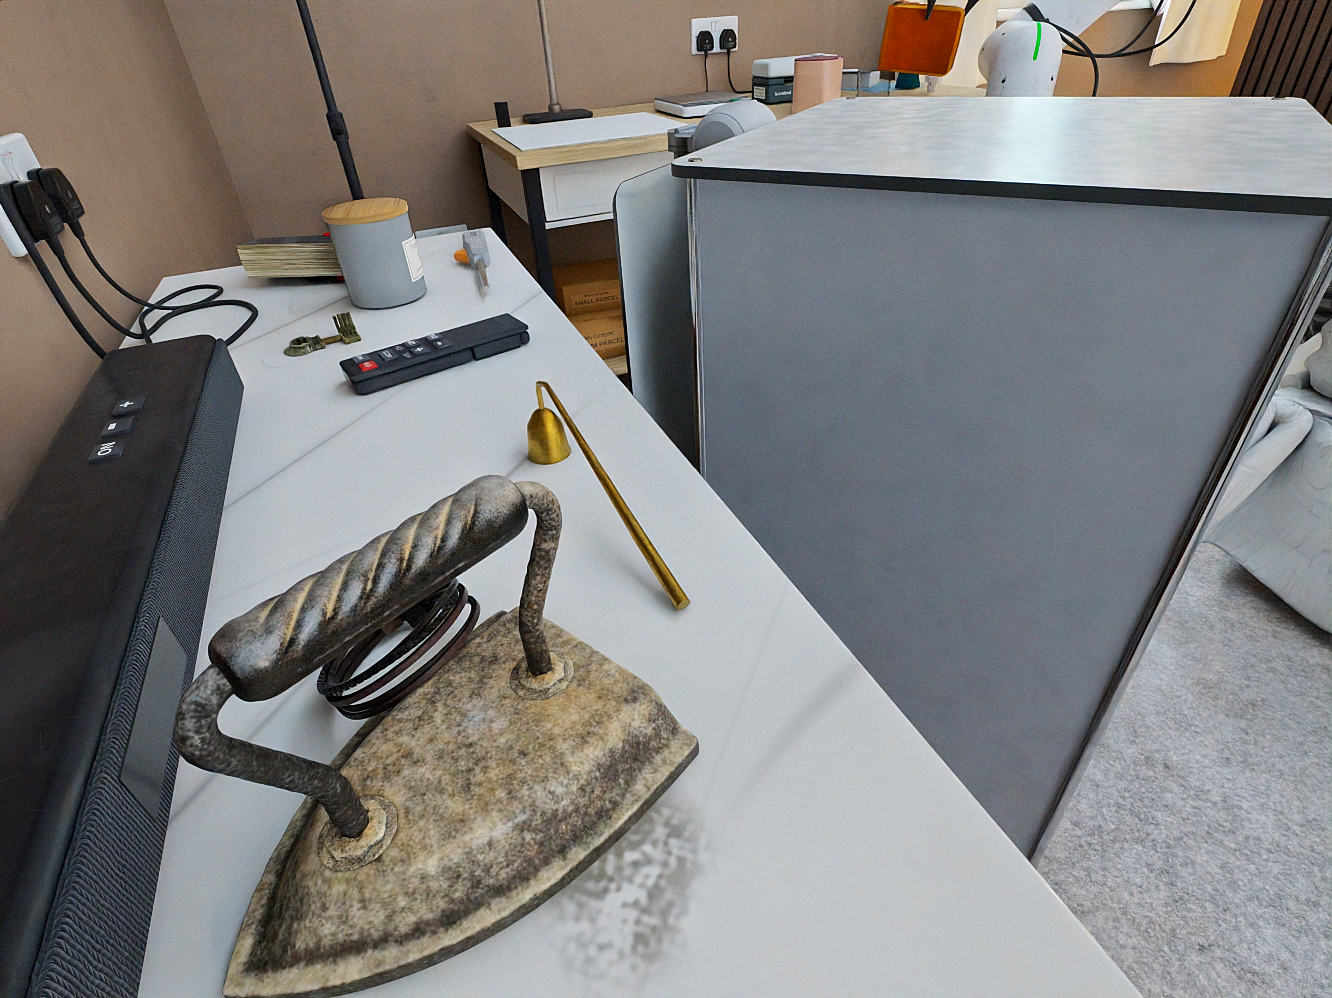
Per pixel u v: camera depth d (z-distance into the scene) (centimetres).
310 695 33.2
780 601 36.6
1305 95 265.2
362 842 23.8
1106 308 47.1
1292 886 90.2
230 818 28.2
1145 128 57.1
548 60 175.7
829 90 159.4
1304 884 90.3
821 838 26.2
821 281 56.3
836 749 29.3
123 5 120.8
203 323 77.0
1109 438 51.4
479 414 55.7
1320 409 114.5
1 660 27.6
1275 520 125.1
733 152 58.6
